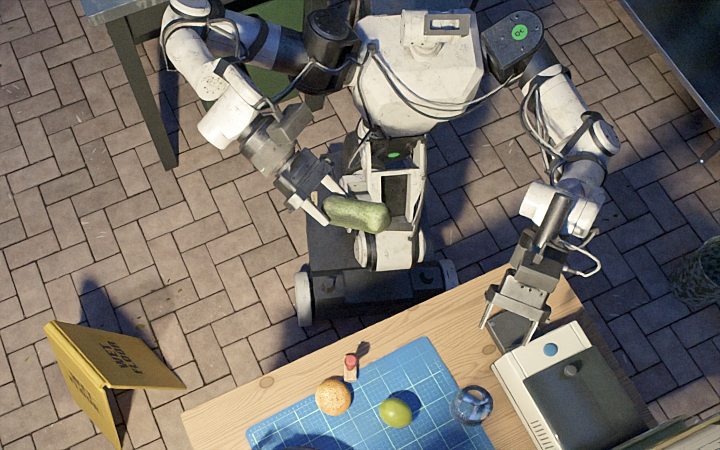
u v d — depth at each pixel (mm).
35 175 2603
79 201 2564
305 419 1334
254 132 1100
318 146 2645
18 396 2312
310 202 1147
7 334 2387
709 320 2397
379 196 1746
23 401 2305
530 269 1035
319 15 1278
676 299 2425
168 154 2507
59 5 2883
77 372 1821
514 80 1394
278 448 1315
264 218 2538
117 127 2676
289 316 2407
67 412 2291
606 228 2521
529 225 2526
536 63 1309
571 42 2811
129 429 2271
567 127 1296
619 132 2662
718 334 2387
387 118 1411
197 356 2357
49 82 2749
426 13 1204
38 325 2397
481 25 2842
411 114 1402
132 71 2031
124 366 1952
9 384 2325
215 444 1322
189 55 1163
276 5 2166
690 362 2346
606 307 2416
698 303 2365
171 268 2470
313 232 2332
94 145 2647
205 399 2305
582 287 2441
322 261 2295
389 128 1489
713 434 903
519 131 2665
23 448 2251
